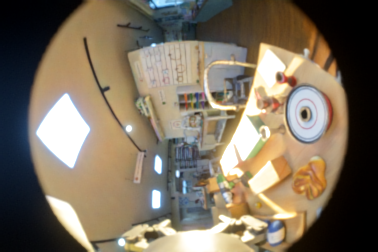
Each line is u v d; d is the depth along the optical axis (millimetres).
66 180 330
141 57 1558
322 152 76
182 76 1981
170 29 5831
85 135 790
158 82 2017
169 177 5277
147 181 2482
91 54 726
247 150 433
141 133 2679
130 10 1144
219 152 3717
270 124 348
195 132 3360
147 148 2972
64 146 429
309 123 94
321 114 59
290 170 201
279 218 151
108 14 587
